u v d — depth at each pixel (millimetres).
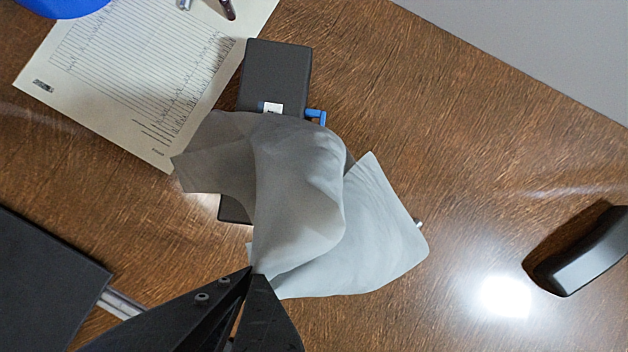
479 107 443
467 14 407
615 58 357
